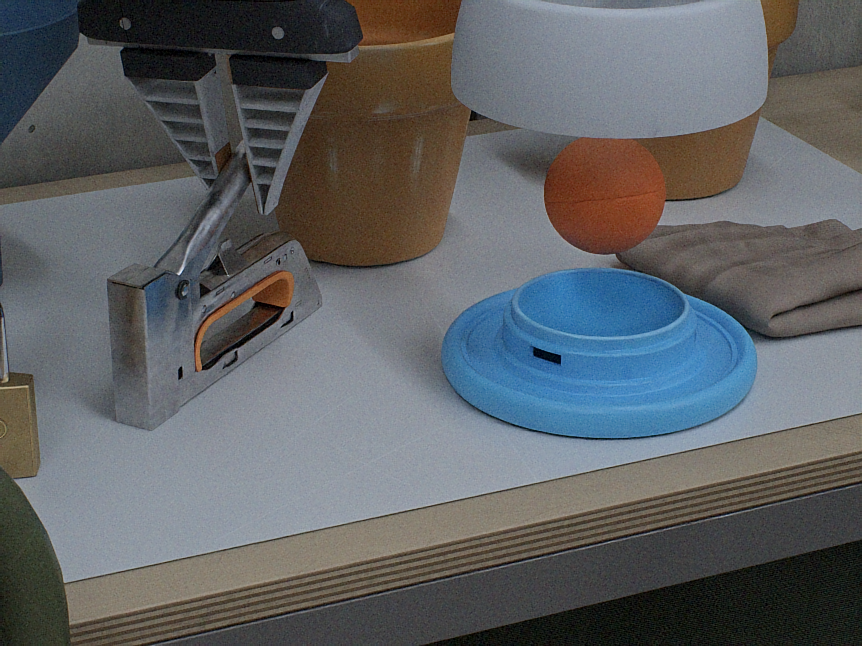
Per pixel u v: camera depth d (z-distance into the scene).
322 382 1.021
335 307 1.100
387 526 0.899
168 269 0.977
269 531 0.893
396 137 1.102
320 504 0.914
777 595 1.327
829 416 0.989
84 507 0.911
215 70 1.004
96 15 0.994
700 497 0.935
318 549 0.882
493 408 0.981
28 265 1.149
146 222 1.205
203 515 0.905
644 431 0.965
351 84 1.075
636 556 0.933
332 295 1.113
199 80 0.994
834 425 0.983
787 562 1.363
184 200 1.236
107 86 1.268
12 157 1.261
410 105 1.086
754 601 1.321
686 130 0.914
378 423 0.982
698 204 1.232
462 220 1.209
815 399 1.005
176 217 1.212
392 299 1.109
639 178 0.972
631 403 0.964
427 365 1.038
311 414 0.990
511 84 0.918
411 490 0.925
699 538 0.943
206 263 1.152
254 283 1.034
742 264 1.094
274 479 0.934
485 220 1.209
